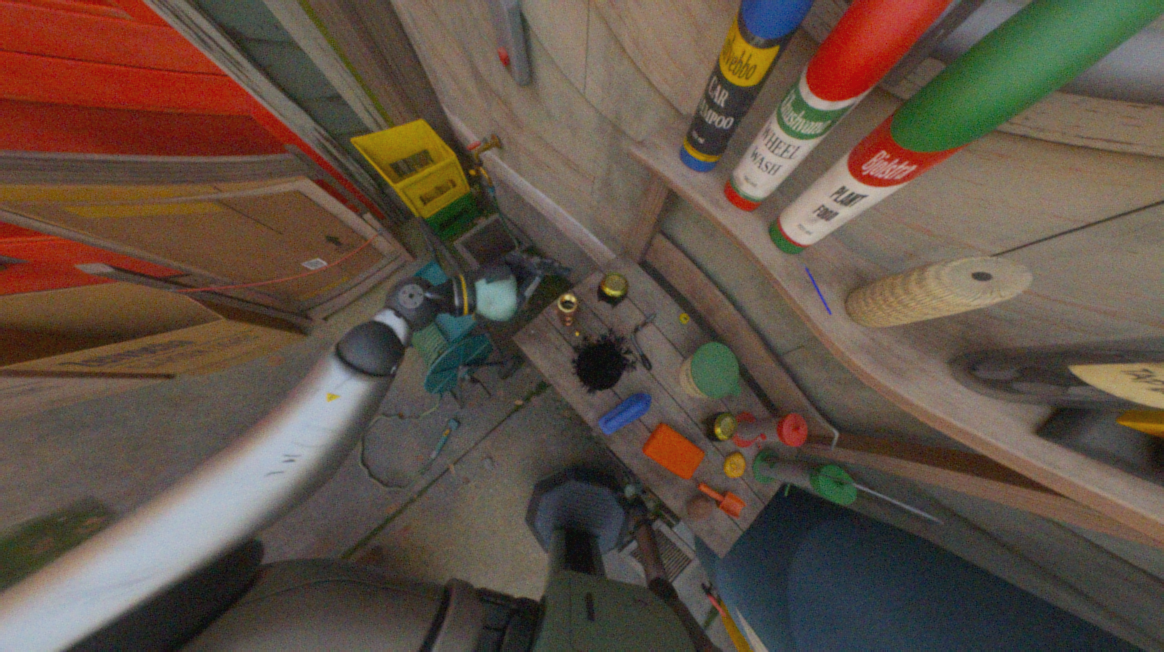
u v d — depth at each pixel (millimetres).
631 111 578
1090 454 347
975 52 254
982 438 352
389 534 1342
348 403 261
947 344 381
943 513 740
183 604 262
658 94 519
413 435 1479
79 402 1426
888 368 365
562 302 751
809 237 352
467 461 1484
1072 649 511
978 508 670
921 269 328
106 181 1161
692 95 473
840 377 624
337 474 1387
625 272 893
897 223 404
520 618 375
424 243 1769
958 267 320
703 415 813
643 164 428
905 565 579
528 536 1417
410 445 1463
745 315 804
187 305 1431
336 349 262
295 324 1558
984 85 248
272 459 246
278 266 1393
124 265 1502
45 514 1342
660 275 1025
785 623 624
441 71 1159
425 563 1326
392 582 330
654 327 860
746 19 292
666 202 620
